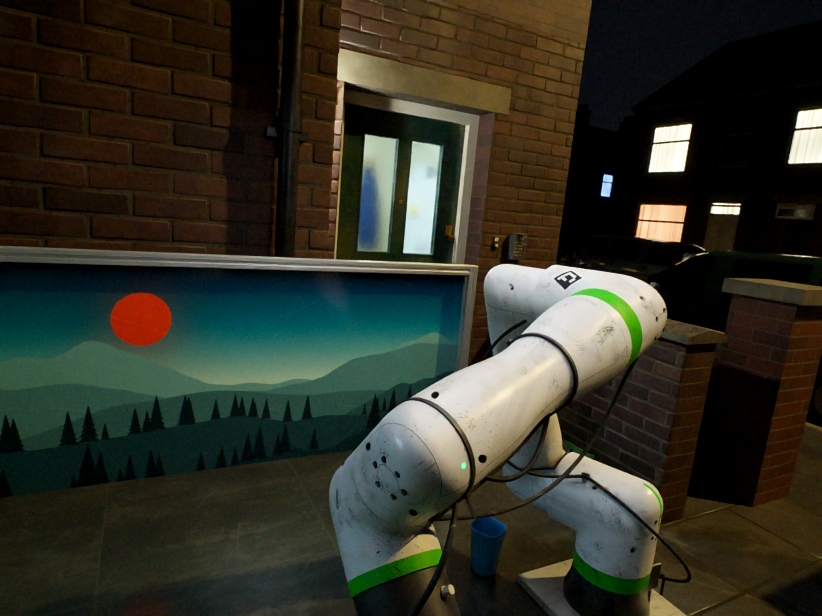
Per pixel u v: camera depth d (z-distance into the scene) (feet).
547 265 11.666
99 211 5.178
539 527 4.097
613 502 3.009
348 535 1.770
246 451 4.647
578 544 3.202
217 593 3.123
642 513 2.946
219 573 3.290
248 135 5.673
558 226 11.582
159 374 4.196
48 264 3.720
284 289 4.512
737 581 7.438
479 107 10.077
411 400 1.640
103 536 3.542
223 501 4.072
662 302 2.471
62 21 4.765
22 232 4.931
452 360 5.448
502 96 10.262
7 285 3.638
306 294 4.608
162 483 4.248
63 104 4.884
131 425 4.178
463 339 5.339
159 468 4.341
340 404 4.970
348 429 5.062
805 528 9.006
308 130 5.949
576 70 10.969
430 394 1.650
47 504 3.839
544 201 11.277
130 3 4.969
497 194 10.680
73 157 4.993
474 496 4.470
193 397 4.350
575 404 10.148
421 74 9.405
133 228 5.340
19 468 3.890
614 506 2.997
